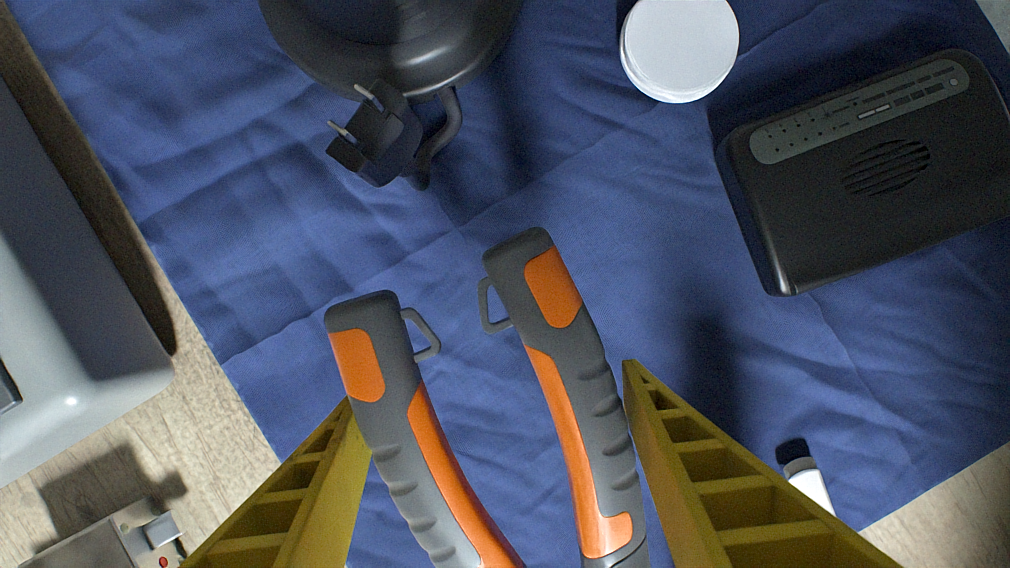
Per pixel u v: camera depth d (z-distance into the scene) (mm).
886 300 300
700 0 290
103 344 253
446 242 302
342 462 150
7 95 288
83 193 305
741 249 301
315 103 303
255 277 303
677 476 124
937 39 300
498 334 301
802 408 300
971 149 274
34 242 249
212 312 303
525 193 302
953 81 277
